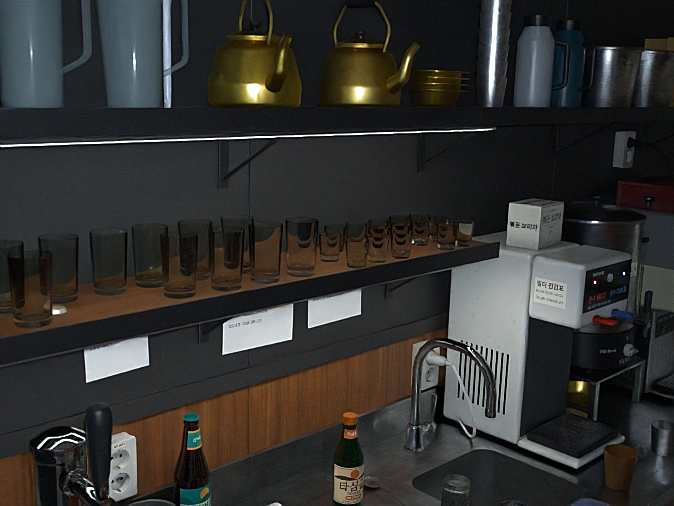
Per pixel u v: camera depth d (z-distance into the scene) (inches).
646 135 110.14
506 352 79.18
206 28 59.75
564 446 76.59
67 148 53.87
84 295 53.30
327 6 67.47
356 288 63.18
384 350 79.92
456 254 69.82
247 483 69.31
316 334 72.99
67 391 56.82
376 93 61.02
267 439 70.95
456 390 84.42
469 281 81.45
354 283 61.55
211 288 55.96
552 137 93.99
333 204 71.76
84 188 55.18
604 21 98.31
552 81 83.33
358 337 76.71
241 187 64.41
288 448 72.04
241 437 68.81
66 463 44.08
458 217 84.63
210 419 66.15
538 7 88.32
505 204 90.18
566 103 82.96
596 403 85.20
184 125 47.73
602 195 86.94
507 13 71.35
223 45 55.21
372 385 79.54
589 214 84.51
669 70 93.75
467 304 81.99
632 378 94.53
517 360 78.34
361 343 76.92
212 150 61.91
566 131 96.46
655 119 89.28
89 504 41.97
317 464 75.01
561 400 84.32
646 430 85.06
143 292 54.44
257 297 55.12
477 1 80.92
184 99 59.46
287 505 68.11
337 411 76.64
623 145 104.10
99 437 40.67
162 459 63.47
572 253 77.11
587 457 76.31
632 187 103.53
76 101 53.76
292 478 72.79
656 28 107.75
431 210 81.37
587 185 101.99
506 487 78.86
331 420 76.27
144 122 45.88
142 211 58.58
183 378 63.58
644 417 88.45
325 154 70.09
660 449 79.08
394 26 73.35
